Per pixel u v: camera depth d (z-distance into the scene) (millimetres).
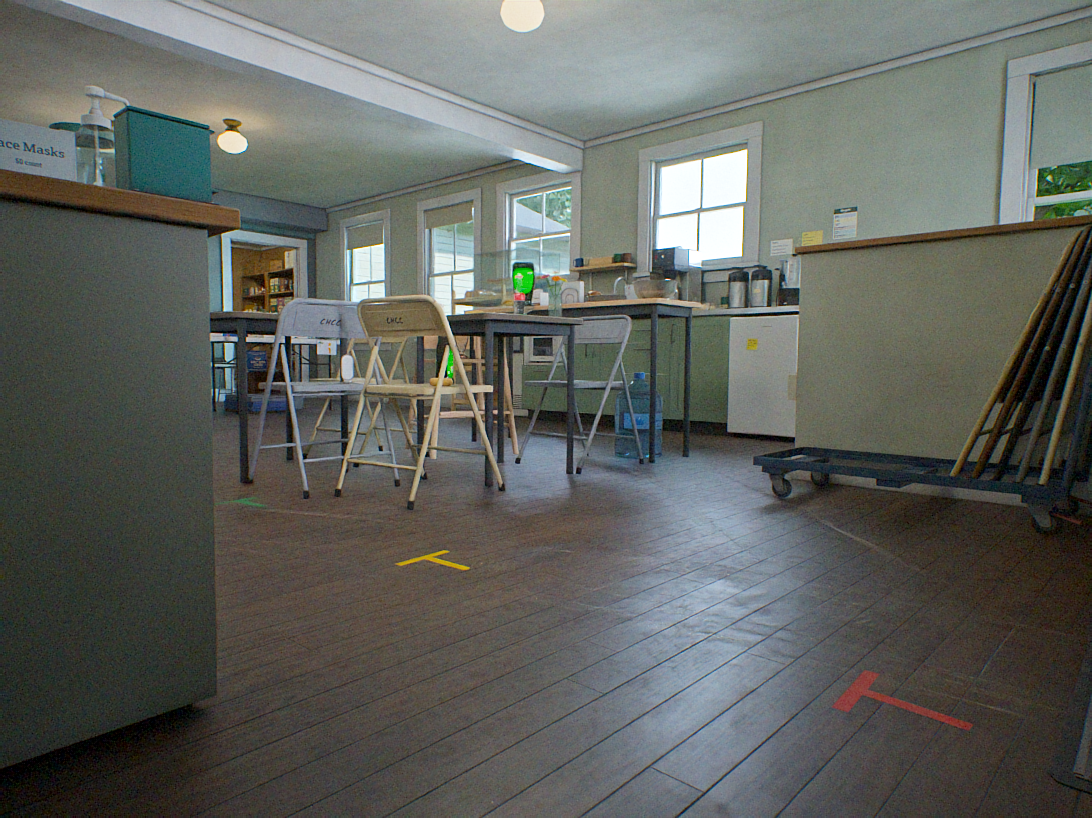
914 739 1017
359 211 9096
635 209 6255
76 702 953
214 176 7967
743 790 890
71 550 939
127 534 986
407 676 1200
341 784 897
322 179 8037
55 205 908
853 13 4172
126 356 974
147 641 1012
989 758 972
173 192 1017
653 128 6062
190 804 858
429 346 4108
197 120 6114
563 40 4524
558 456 3994
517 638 1366
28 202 888
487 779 908
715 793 883
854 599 1612
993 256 2718
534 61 4840
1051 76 4247
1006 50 4392
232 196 8663
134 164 980
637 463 3741
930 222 4702
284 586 1672
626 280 6206
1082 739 1011
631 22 4282
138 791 884
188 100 5648
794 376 3257
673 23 4292
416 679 1189
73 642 946
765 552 2002
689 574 1787
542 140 6209
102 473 960
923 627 1447
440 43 4581
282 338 7053
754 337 4889
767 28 4354
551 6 4097
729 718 1068
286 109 5814
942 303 2839
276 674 1207
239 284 12711
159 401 1007
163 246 1002
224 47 4200
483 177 7534
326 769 929
